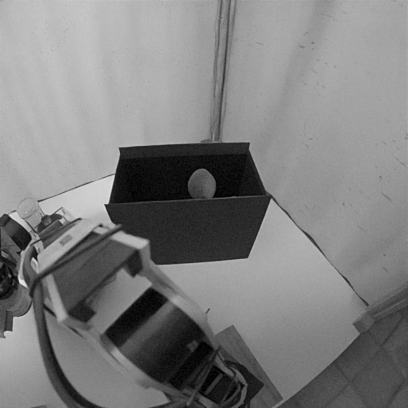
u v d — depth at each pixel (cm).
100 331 47.7
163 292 14.9
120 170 54.0
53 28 42.1
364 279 52.8
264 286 58.2
